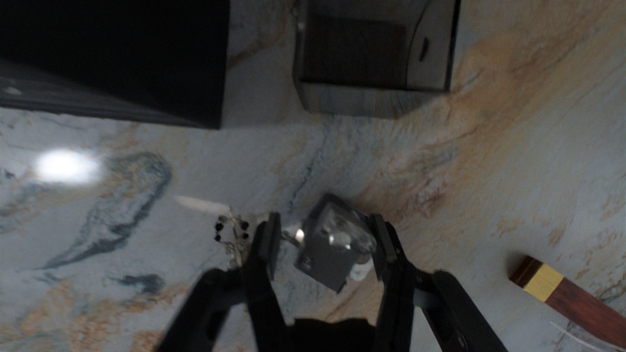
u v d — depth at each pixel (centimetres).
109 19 8.8
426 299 11.2
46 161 19.9
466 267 19.9
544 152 19.0
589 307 18.4
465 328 9.1
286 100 19.1
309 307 20.5
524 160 19.0
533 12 18.1
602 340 18.5
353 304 20.4
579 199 19.2
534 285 18.2
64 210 20.2
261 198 19.8
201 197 19.9
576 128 18.8
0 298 21.0
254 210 19.9
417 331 20.4
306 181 19.6
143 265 20.5
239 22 18.6
